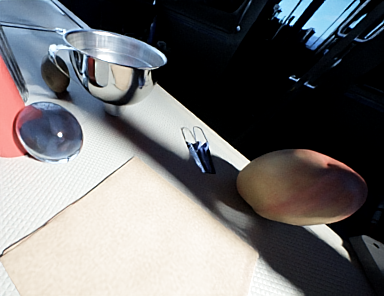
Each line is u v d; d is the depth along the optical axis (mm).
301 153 121
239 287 111
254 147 1725
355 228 820
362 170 1146
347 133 1148
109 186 141
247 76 2720
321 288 126
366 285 136
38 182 132
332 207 103
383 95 972
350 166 1188
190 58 2029
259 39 3258
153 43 1485
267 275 123
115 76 137
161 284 102
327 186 102
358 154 1137
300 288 122
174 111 266
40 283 90
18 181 129
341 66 1073
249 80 2737
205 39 1789
